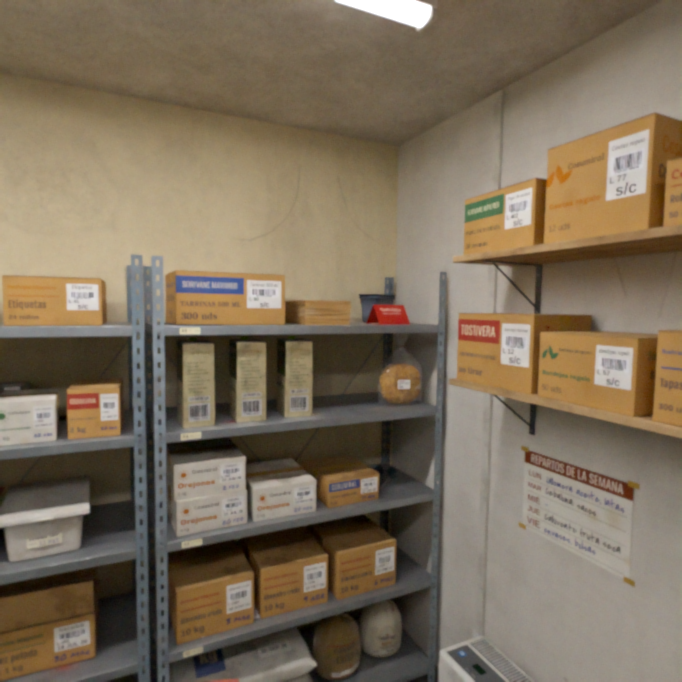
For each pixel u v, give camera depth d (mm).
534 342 1423
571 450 1635
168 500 1940
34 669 1649
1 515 1577
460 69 1738
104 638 1829
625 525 1464
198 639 1831
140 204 2047
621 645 1486
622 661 1484
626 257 1448
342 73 1779
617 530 1488
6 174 1838
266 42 1578
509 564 1902
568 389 1312
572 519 1633
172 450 1928
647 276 1392
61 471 1991
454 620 2219
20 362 1901
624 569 1470
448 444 2234
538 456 1759
